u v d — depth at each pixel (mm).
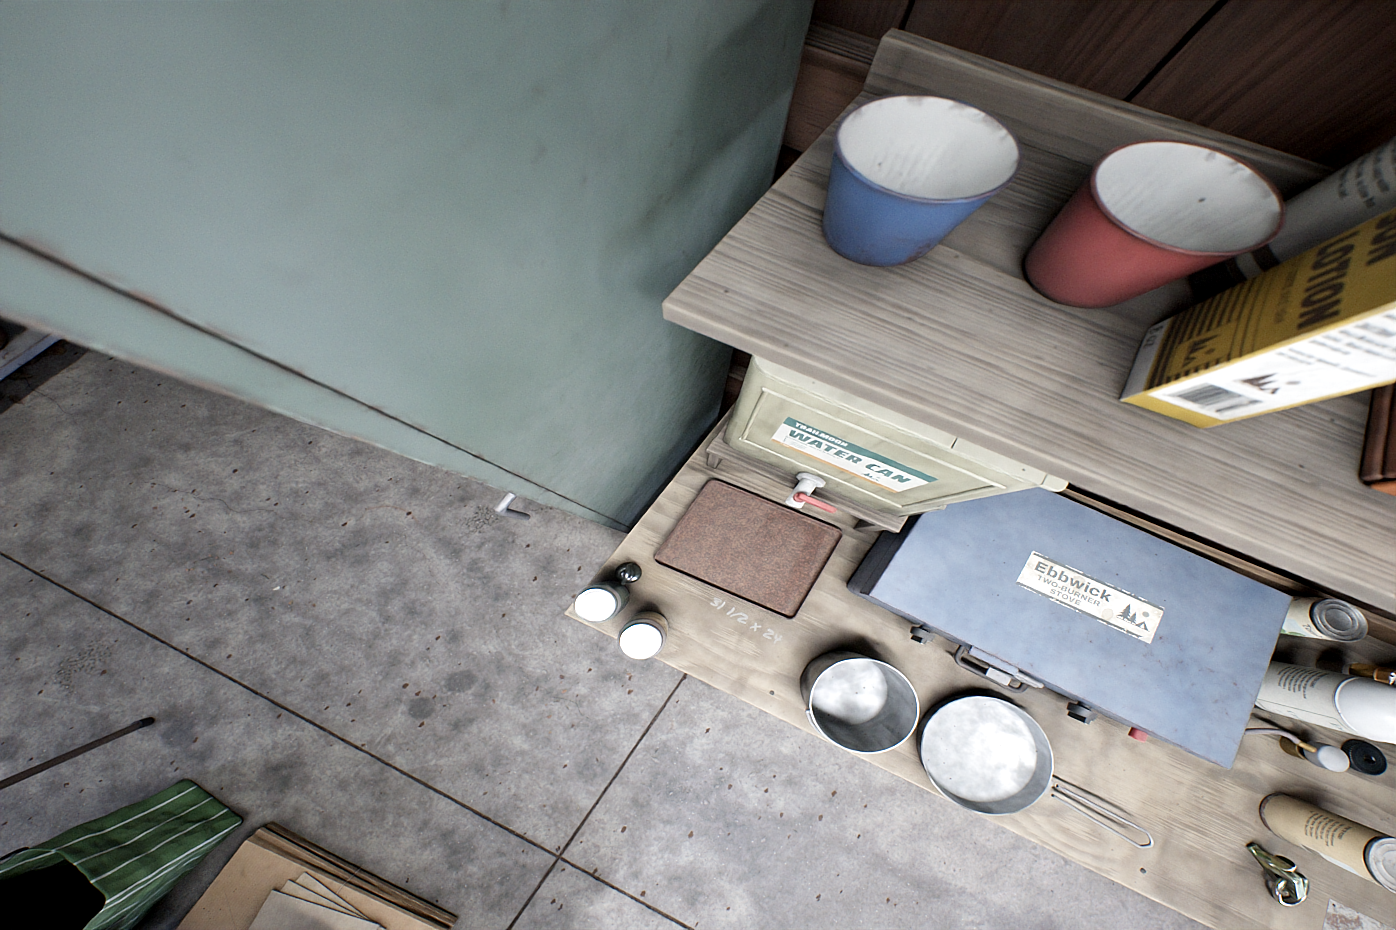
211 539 1499
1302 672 657
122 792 1278
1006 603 632
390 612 1448
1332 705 608
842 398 388
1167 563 658
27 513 1505
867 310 265
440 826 1279
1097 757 687
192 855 1145
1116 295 244
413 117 142
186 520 1516
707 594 742
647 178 265
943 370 254
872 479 533
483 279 208
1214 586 650
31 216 94
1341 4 259
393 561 1497
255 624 1424
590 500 625
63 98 88
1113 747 692
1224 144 268
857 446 458
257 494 1550
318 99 120
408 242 166
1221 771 687
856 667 713
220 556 1484
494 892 1237
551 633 1445
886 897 1263
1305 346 180
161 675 1372
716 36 237
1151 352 250
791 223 283
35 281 99
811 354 254
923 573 641
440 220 171
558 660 1422
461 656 1416
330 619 1436
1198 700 602
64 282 103
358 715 1357
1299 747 683
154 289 116
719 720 1385
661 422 686
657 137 248
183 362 132
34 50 83
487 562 1506
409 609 1453
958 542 657
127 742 1316
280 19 105
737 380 1021
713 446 681
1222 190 229
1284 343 182
